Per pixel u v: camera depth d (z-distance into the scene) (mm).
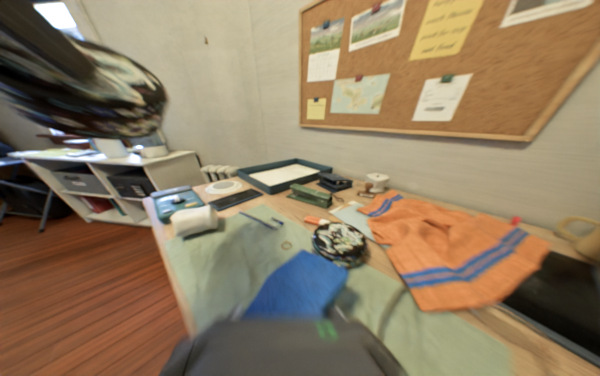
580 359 181
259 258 302
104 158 962
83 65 116
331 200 488
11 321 704
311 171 768
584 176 347
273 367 68
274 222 406
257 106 986
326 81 630
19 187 1128
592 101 309
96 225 1318
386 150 597
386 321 212
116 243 1138
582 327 203
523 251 318
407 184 595
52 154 1032
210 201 486
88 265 970
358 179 727
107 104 126
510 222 423
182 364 77
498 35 340
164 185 1016
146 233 1239
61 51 106
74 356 606
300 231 376
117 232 1244
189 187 511
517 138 374
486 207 473
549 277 268
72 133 143
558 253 317
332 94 635
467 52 376
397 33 441
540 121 345
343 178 599
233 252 314
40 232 1220
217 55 873
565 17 289
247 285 254
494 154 421
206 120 1086
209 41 845
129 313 740
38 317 720
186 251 315
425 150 517
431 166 523
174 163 1063
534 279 264
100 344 639
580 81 309
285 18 653
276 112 911
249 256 306
